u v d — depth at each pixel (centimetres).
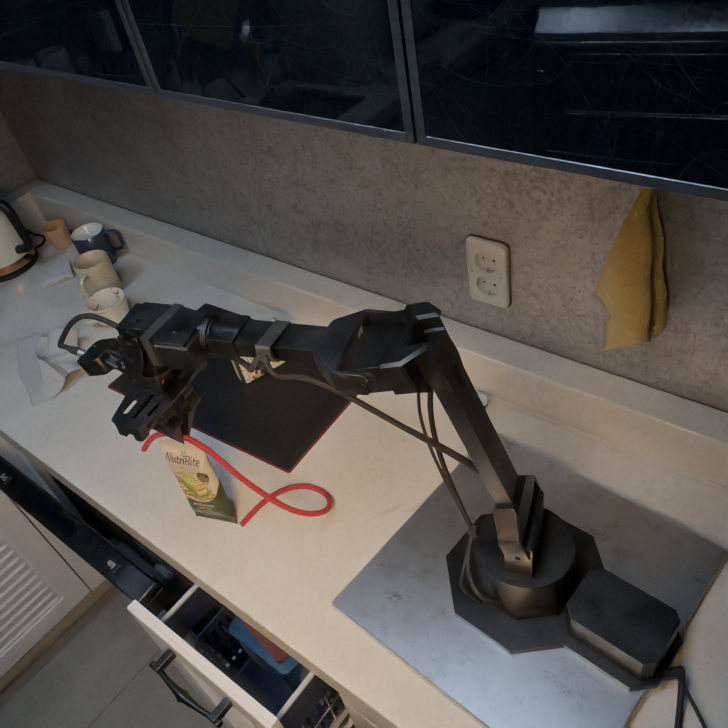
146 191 163.4
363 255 127.7
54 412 136.4
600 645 81.6
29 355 151.3
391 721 84.4
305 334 73.7
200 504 106.9
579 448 109.3
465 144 54.4
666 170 45.8
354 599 94.9
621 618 81.6
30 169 196.5
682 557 91.6
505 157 52.9
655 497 100.7
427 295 123.6
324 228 129.8
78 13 75.6
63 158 179.6
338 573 100.2
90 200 182.3
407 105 55.5
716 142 42.7
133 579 113.4
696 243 85.2
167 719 172.3
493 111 51.1
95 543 119.9
